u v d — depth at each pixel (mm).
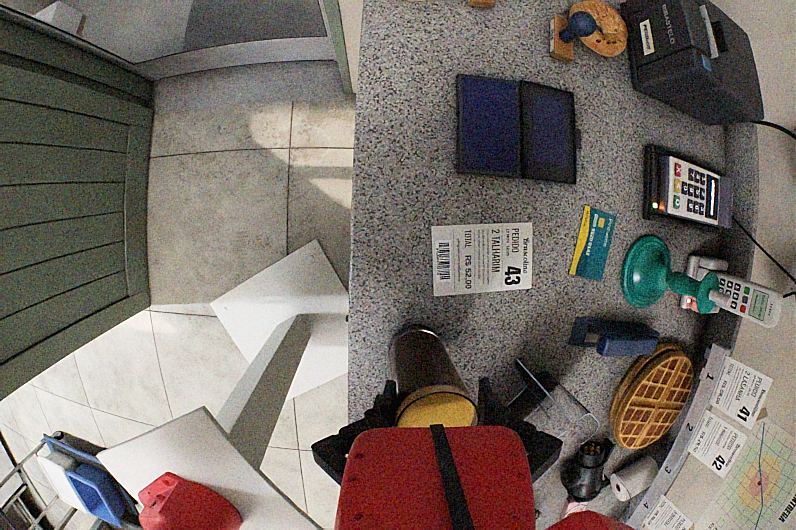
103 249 934
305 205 1223
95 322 890
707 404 313
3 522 1211
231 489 432
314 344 1327
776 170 274
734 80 201
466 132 326
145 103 1067
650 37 257
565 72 322
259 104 1132
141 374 1351
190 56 918
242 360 1346
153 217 1201
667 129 338
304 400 1395
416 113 332
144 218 1172
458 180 348
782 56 174
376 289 370
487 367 397
